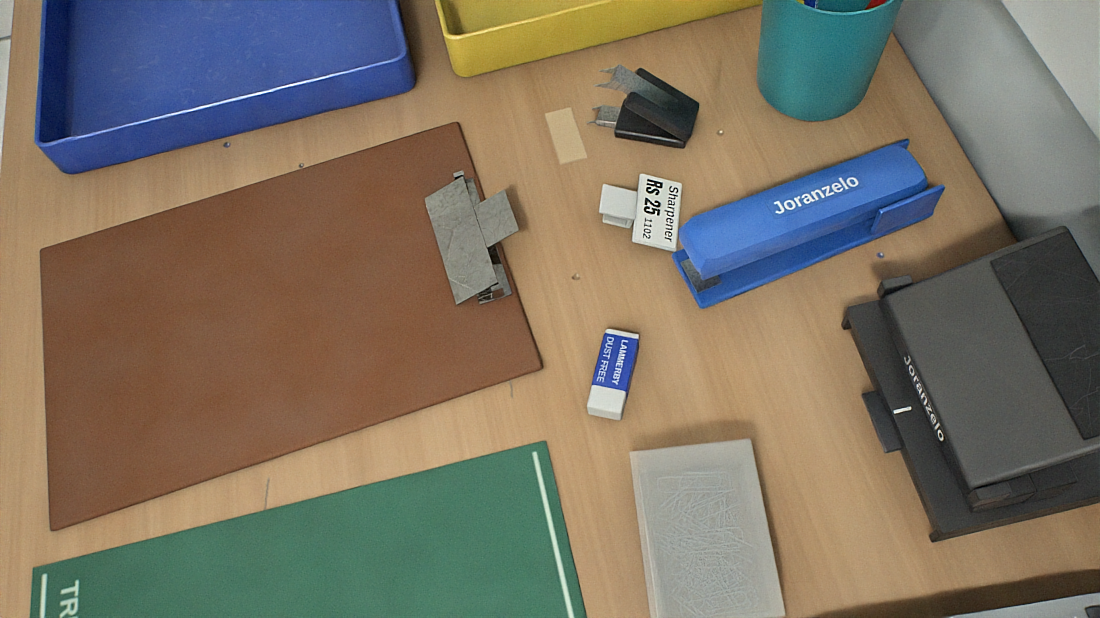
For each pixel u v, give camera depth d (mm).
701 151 503
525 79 539
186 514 426
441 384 443
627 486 415
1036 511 378
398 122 531
